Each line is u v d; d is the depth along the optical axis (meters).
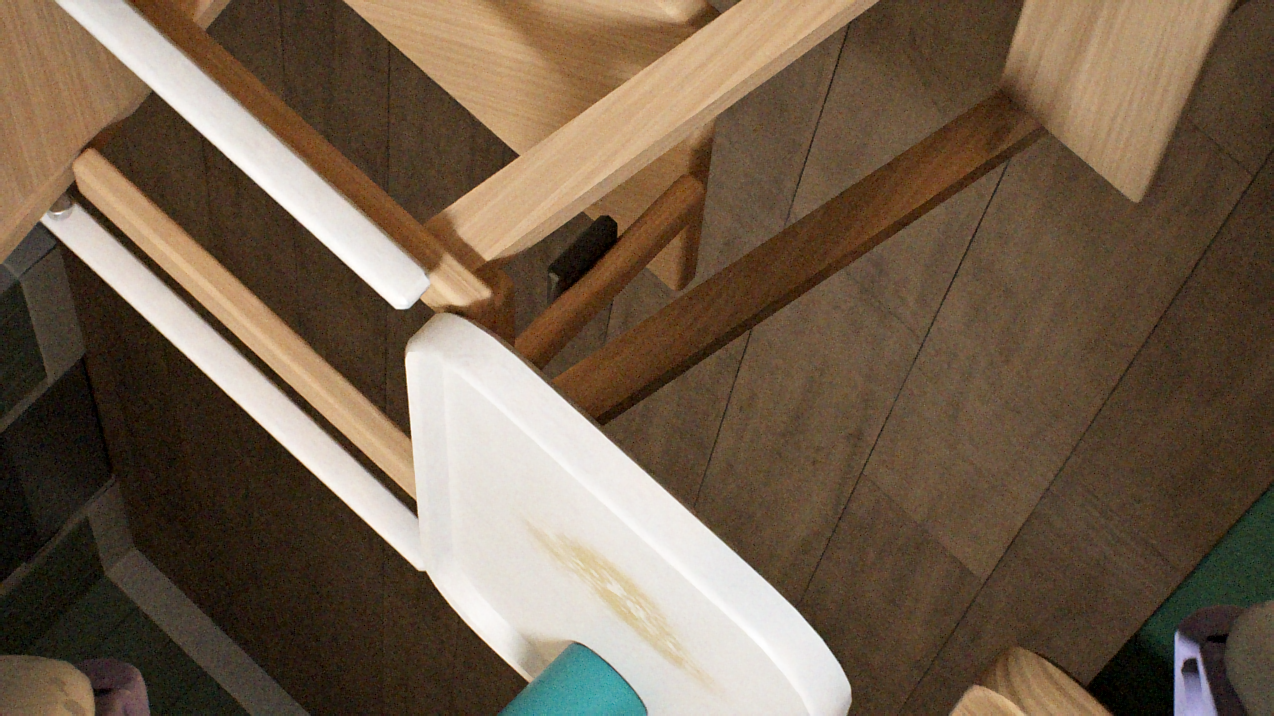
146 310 1.979
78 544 7.688
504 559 1.811
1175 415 3.051
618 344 1.945
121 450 7.246
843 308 3.468
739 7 1.626
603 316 4.079
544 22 1.790
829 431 3.778
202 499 6.961
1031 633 3.774
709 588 1.509
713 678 1.669
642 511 1.519
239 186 4.898
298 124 1.602
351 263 1.559
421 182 4.227
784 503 4.092
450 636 6.127
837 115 3.119
